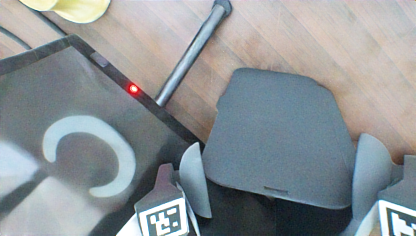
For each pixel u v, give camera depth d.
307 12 0.225
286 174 0.134
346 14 0.220
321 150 0.154
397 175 0.107
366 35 0.225
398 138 0.268
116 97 0.201
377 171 0.104
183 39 0.260
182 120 0.311
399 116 0.256
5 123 0.135
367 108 0.259
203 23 0.232
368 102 0.255
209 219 0.194
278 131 0.167
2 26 0.293
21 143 0.134
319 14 0.224
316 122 0.180
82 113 0.172
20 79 0.155
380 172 0.104
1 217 0.112
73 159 0.149
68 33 0.281
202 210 0.127
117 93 0.205
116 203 0.152
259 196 0.257
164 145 0.206
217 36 0.252
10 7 0.279
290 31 0.236
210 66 0.269
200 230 0.182
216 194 0.215
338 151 0.154
